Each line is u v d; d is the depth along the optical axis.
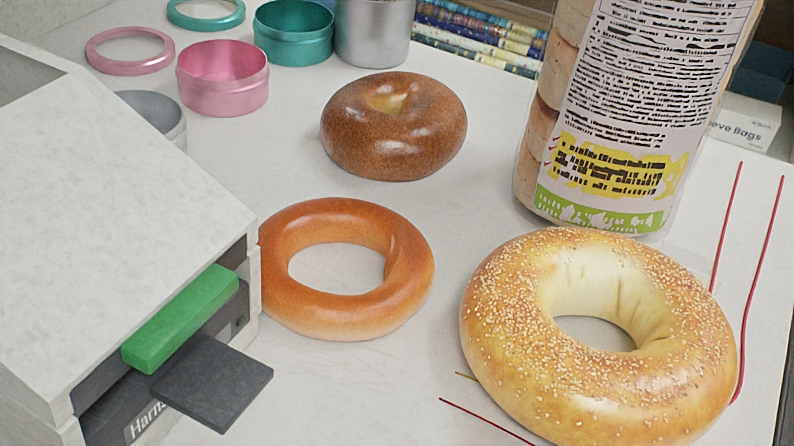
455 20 2.414
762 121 1.963
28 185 0.294
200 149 0.514
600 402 0.331
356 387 0.374
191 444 0.341
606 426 0.330
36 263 0.278
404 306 0.394
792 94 2.280
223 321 0.344
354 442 0.350
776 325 0.435
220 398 0.307
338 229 0.441
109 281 0.288
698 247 0.483
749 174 0.553
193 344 0.327
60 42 0.608
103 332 0.276
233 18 0.650
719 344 0.358
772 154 2.007
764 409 0.387
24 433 0.283
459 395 0.376
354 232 0.442
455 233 0.471
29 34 0.602
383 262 0.445
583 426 0.333
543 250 0.400
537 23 2.444
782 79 2.245
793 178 0.554
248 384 0.313
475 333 0.366
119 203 0.308
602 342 0.412
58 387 0.258
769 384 0.400
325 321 0.381
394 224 0.436
